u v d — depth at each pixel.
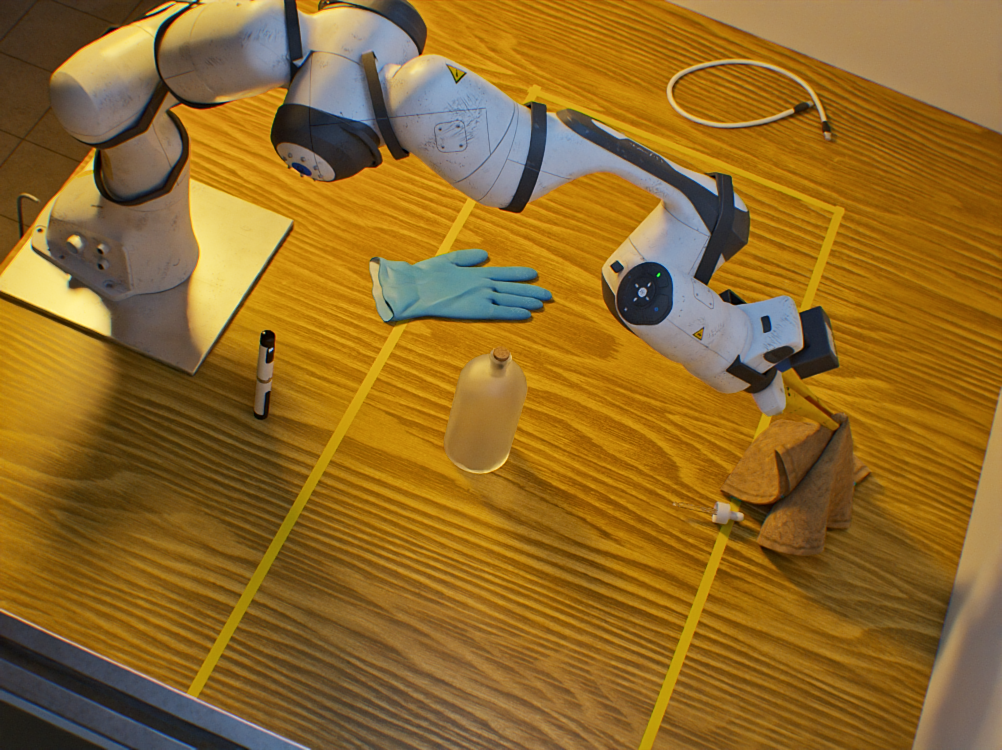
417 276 2.274
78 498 1.998
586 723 1.928
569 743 1.910
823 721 1.977
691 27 2.697
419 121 1.686
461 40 2.589
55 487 2.002
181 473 2.043
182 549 1.980
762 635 2.036
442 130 1.689
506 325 2.262
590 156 1.746
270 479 2.058
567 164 1.740
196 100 1.849
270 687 1.892
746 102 2.609
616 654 1.989
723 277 2.378
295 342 2.189
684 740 1.934
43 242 2.199
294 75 1.750
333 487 2.066
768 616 2.053
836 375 2.303
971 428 2.286
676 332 1.751
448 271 2.286
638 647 1.999
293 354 2.177
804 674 2.012
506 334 2.253
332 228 2.317
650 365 2.261
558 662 1.970
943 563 2.142
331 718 1.882
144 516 1.998
